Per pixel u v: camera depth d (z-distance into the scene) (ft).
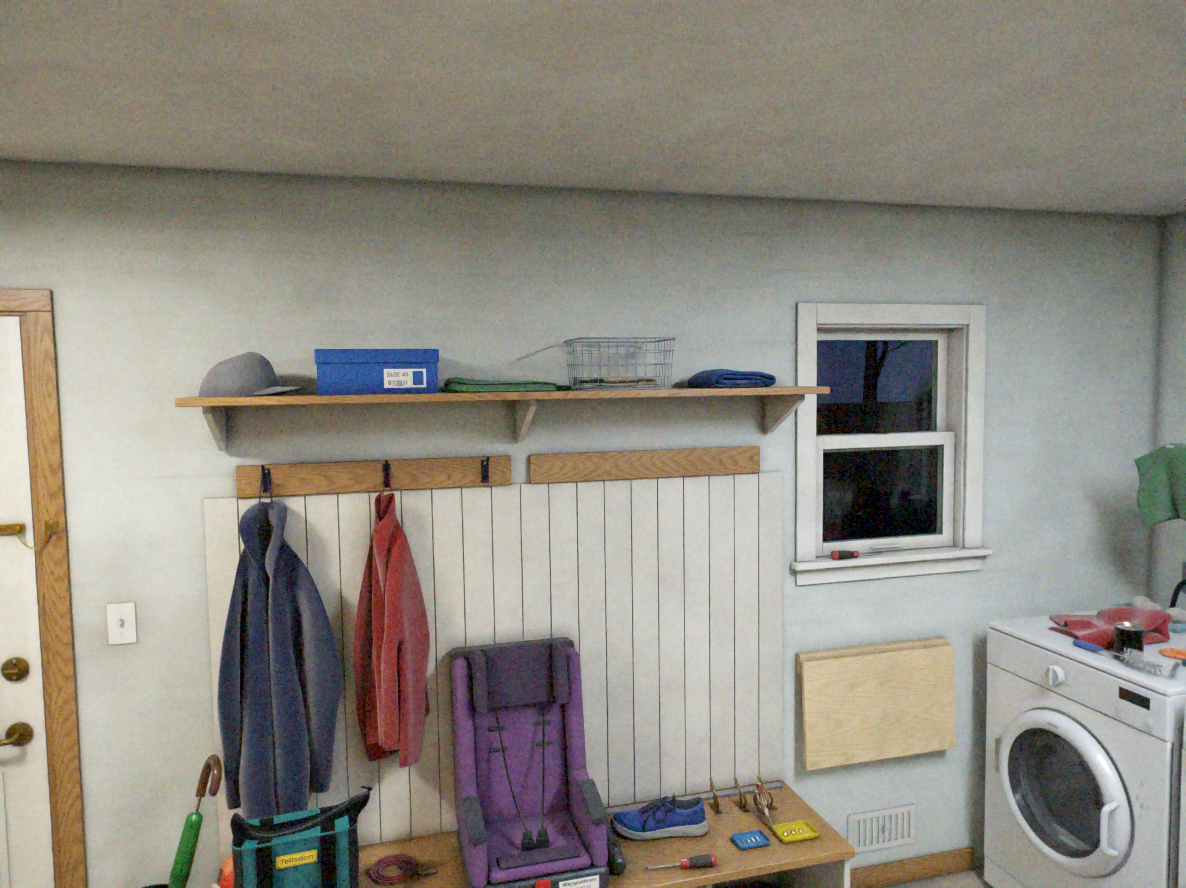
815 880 8.651
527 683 8.052
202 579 7.688
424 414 8.127
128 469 7.463
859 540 9.675
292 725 7.486
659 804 8.331
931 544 9.931
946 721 9.741
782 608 9.324
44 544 7.291
